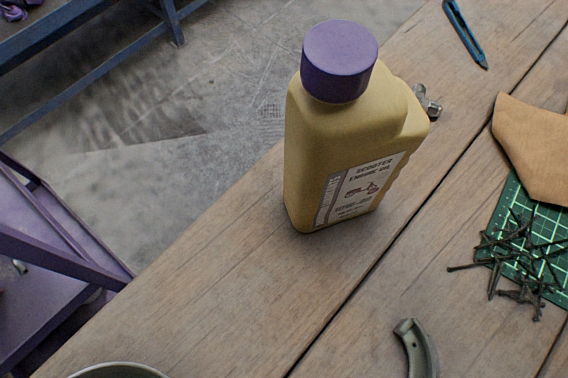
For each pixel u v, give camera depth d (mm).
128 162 1380
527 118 410
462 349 345
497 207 401
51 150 1396
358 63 179
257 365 337
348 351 343
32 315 757
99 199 1317
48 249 581
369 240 387
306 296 363
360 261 378
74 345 342
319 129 209
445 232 392
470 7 531
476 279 372
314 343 347
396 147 254
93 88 1517
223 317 353
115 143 1412
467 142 438
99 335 345
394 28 1681
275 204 402
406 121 248
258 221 394
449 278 372
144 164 1377
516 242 386
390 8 1733
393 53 493
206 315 354
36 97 1495
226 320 352
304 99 209
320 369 336
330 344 345
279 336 347
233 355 340
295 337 347
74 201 1313
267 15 1703
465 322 355
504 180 418
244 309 357
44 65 1563
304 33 1660
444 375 336
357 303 361
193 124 1453
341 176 266
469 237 390
